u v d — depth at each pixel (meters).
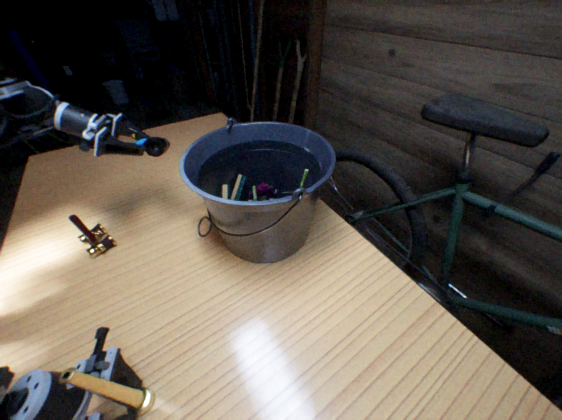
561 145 0.667
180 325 0.453
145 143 0.502
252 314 0.468
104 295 0.498
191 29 2.793
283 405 0.366
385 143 1.152
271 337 0.437
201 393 0.377
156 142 0.504
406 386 0.383
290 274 0.532
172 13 2.831
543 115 0.674
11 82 0.411
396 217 1.276
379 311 0.471
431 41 0.831
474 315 1.109
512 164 0.775
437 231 1.102
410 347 0.424
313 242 0.598
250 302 0.486
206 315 0.467
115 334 0.442
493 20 0.684
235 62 2.381
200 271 0.539
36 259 0.565
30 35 2.350
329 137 1.480
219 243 0.597
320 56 1.283
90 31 4.805
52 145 2.569
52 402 0.250
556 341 0.866
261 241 0.480
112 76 4.538
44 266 0.550
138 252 0.578
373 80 1.076
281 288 0.508
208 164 0.544
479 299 1.056
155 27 4.500
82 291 0.505
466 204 0.945
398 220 1.272
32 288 0.510
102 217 0.666
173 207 0.695
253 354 0.417
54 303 0.486
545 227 0.533
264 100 2.104
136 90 3.919
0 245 1.577
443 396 0.373
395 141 1.102
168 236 0.615
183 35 3.071
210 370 0.400
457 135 0.877
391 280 0.520
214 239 0.607
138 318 0.463
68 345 0.429
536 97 0.672
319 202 0.709
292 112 1.669
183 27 2.948
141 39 3.949
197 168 0.499
